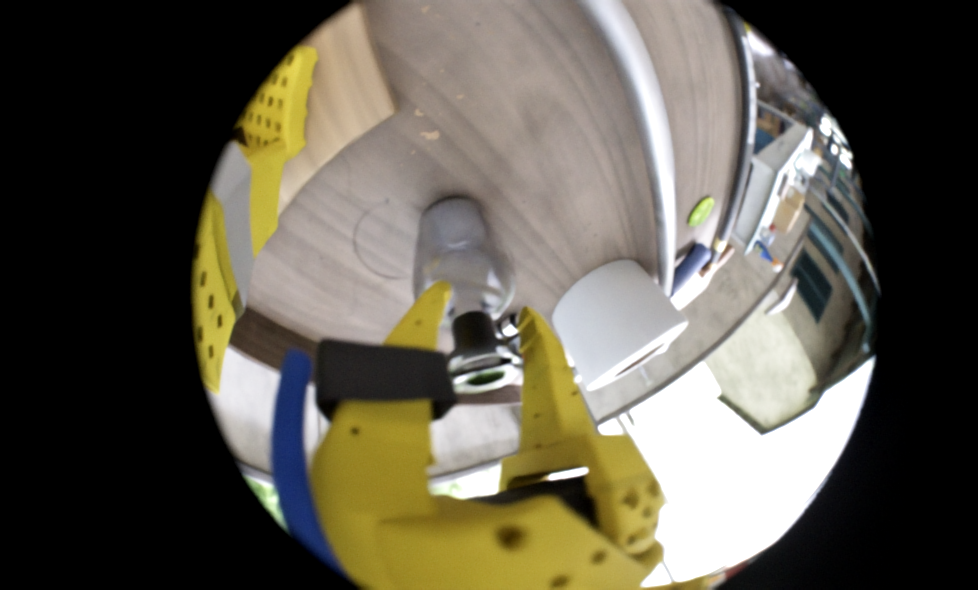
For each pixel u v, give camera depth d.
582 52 0.063
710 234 0.291
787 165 0.285
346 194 0.079
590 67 0.072
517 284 0.200
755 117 0.081
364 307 0.142
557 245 0.181
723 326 1.150
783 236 0.968
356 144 0.063
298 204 0.061
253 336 0.059
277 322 0.094
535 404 0.058
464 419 1.131
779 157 0.319
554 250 0.184
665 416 8.758
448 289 0.064
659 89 0.060
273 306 0.083
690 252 0.282
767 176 0.402
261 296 0.069
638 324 0.181
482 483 7.295
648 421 9.281
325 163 0.052
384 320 0.163
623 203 0.169
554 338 0.078
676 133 0.121
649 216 0.195
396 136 0.072
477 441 1.083
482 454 1.033
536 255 0.181
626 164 0.137
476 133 0.090
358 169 0.073
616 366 0.179
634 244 0.223
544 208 0.147
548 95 0.084
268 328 0.081
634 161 0.137
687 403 8.700
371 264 0.120
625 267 0.226
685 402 9.236
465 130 0.086
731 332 1.085
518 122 0.093
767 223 0.625
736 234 0.813
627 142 0.122
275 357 0.079
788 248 0.915
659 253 0.193
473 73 0.062
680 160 0.147
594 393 1.468
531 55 0.061
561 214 0.156
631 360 0.185
